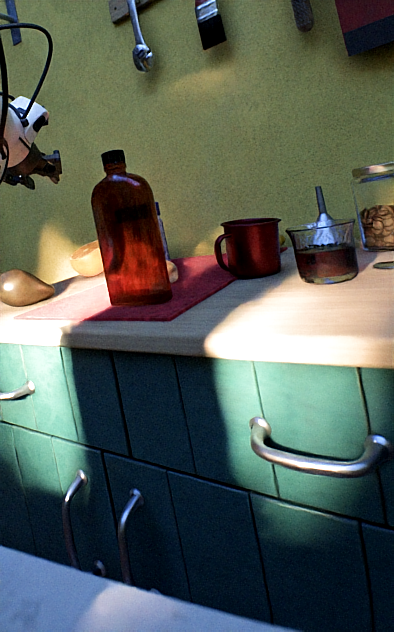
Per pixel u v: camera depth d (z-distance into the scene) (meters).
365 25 0.693
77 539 0.564
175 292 0.583
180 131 0.990
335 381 0.329
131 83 1.063
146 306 0.529
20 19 1.300
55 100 1.243
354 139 0.763
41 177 1.322
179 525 0.447
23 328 0.563
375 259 0.560
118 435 0.490
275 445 0.367
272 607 0.387
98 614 0.193
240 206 0.917
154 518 0.469
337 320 0.348
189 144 0.979
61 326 0.528
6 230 1.472
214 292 0.547
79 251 1.008
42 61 1.259
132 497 0.476
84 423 0.526
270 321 0.382
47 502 0.598
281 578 0.378
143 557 0.488
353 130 0.762
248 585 0.401
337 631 0.348
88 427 0.522
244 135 0.893
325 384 0.334
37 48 1.266
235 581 0.410
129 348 0.443
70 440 0.556
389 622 0.319
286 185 0.850
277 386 0.360
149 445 0.461
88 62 1.145
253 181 0.892
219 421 0.401
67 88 1.206
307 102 0.806
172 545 0.457
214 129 0.935
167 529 0.459
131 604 0.196
